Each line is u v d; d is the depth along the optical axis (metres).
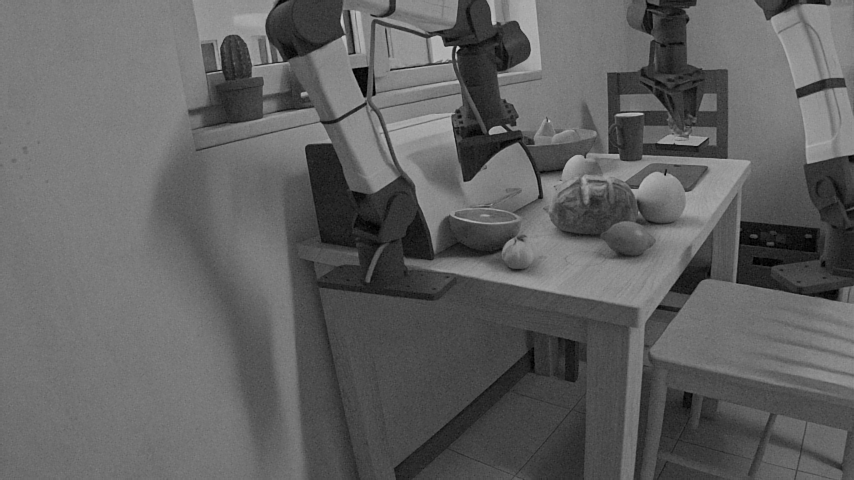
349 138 0.678
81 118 0.722
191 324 0.901
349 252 0.938
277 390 1.057
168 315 0.867
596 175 0.896
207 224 0.905
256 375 1.015
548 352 1.751
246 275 0.976
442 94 1.336
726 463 1.255
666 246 0.776
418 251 0.859
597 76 2.035
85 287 0.756
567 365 1.727
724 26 1.952
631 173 1.236
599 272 0.721
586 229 0.850
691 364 0.958
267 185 0.989
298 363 1.090
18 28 0.631
